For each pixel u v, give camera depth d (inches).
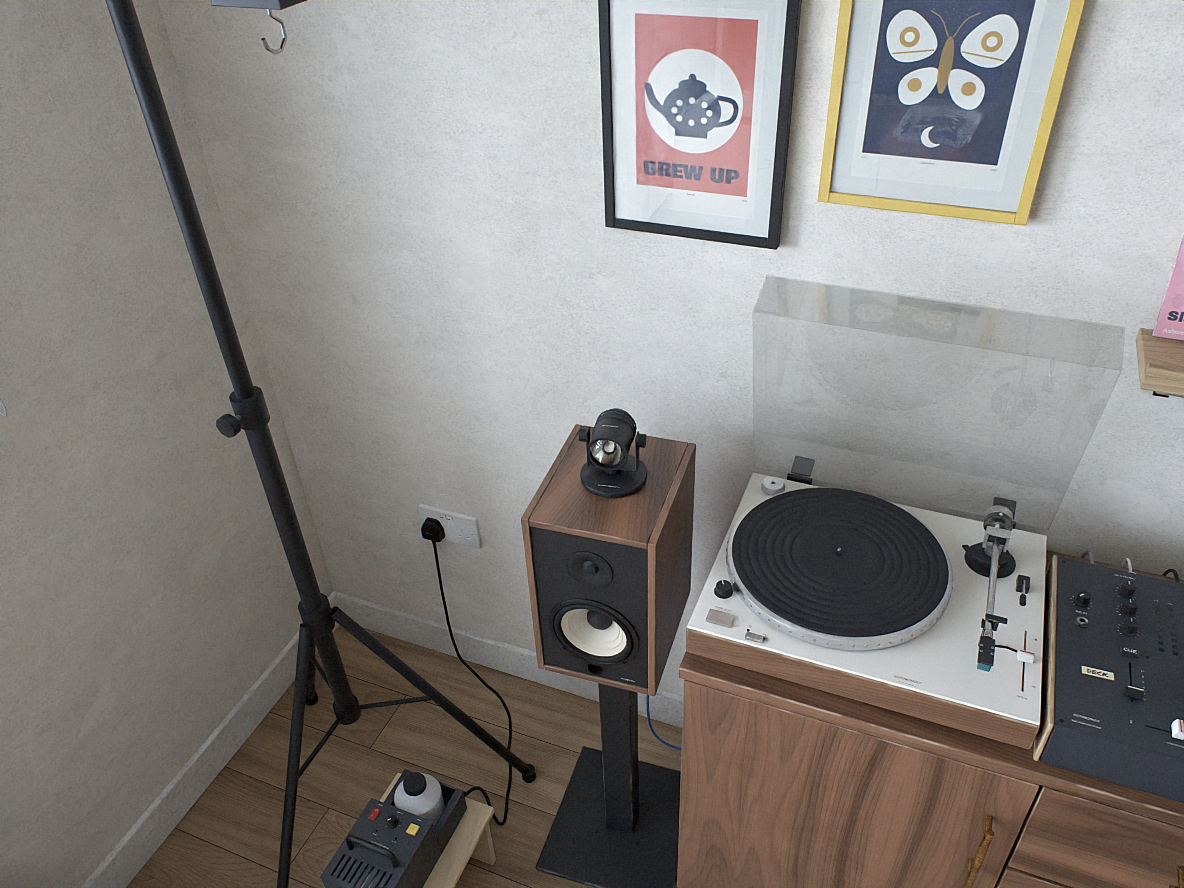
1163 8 40.45
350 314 70.41
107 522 65.48
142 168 62.12
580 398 66.44
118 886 73.16
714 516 68.11
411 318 68.23
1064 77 42.56
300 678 64.74
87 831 69.71
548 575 54.11
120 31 41.32
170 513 70.95
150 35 60.57
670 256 56.93
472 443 73.54
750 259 54.99
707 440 64.21
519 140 56.29
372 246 65.65
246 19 58.73
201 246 47.79
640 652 55.62
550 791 79.45
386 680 89.62
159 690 73.78
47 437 59.56
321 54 58.11
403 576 87.95
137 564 68.90
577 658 57.74
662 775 79.29
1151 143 43.59
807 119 49.01
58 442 60.40
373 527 85.22
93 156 58.50
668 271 57.60
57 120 55.73
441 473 77.11
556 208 58.06
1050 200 46.74
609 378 64.35
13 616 59.93
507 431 71.24
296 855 75.69
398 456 77.96
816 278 54.07
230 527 77.66
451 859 67.49
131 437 65.93
